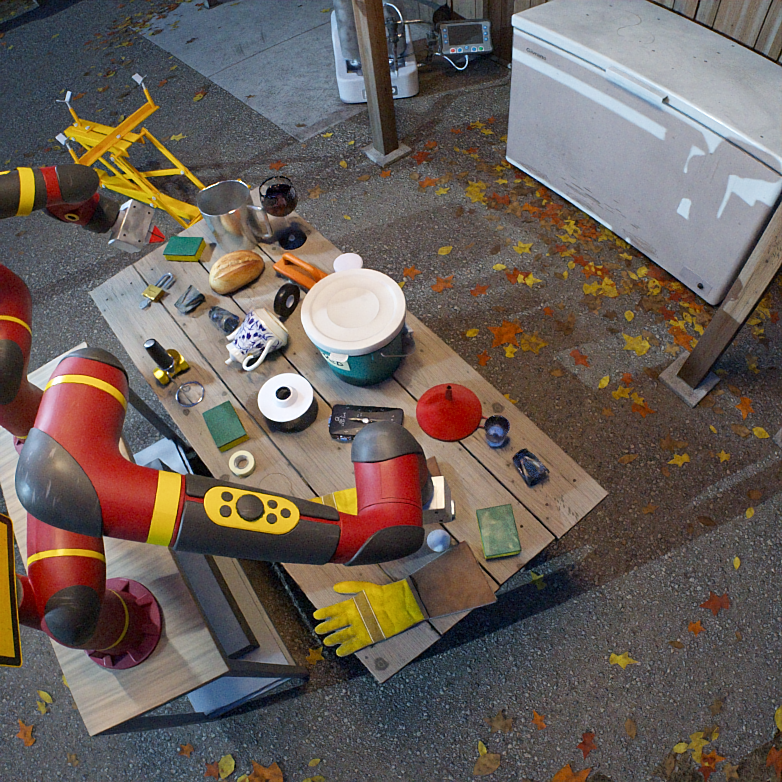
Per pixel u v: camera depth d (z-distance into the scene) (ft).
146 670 3.658
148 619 3.797
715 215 6.449
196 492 2.088
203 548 2.104
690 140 6.003
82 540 2.929
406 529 2.434
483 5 9.649
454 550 3.782
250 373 4.584
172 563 4.012
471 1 9.853
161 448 6.710
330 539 2.264
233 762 5.458
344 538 2.299
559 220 8.496
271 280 5.000
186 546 2.079
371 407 4.266
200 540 2.074
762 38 6.241
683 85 5.795
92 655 3.522
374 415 4.226
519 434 4.190
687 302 7.686
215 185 4.888
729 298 5.523
